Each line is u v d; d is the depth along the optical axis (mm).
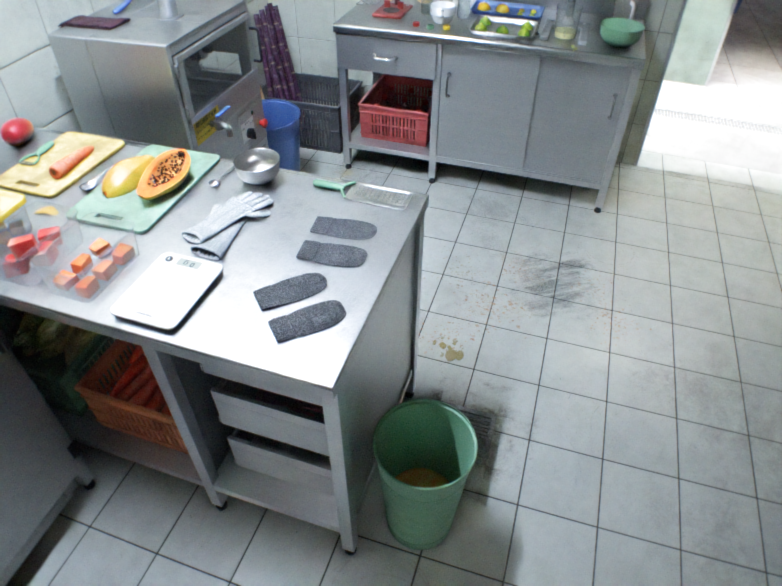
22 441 1484
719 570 1634
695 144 3527
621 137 2673
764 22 5368
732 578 1615
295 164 2978
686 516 1760
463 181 3199
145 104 1992
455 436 1597
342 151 3451
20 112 1978
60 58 1977
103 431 1803
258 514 1778
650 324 2380
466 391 2131
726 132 3651
